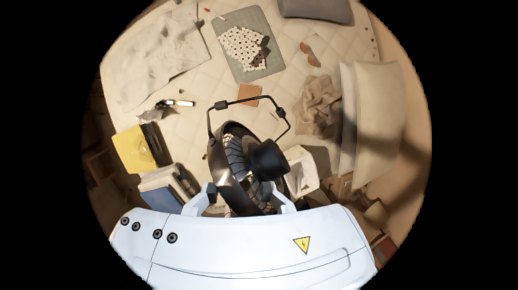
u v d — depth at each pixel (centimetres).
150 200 53.5
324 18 34.2
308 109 52.3
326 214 8.1
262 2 34.1
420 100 29.1
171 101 47.3
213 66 45.1
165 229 5.8
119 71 36.7
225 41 40.3
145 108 48.0
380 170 44.7
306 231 6.9
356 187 52.9
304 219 7.8
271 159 15.6
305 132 59.4
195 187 68.6
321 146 64.0
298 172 67.7
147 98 46.3
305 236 6.6
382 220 54.8
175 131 54.5
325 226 7.1
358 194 88.6
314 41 42.6
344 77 43.8
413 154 40.6
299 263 5.0
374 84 30.0
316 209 8.7
